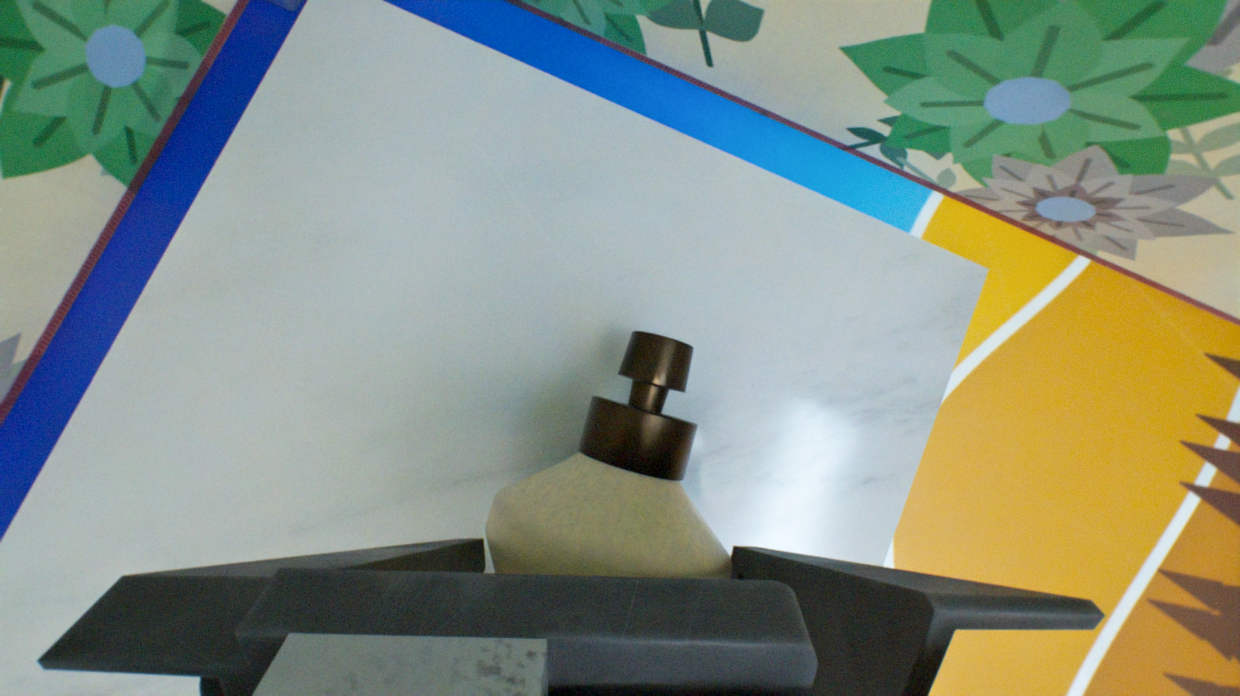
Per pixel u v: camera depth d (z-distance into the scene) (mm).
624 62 215
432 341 197
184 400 190
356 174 202
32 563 182
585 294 202
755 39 179
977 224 215
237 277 196
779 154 214
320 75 206
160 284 194
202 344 193
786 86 194
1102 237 200
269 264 197
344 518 189
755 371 201
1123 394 210
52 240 179
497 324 199
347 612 51
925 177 210
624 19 197
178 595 57
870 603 73
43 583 182
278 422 191
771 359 202
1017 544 202
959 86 162
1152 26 124
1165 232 184
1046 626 60
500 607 52
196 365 192
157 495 186
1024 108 160
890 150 204
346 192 201
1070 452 207
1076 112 154
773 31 172
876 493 199
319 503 189
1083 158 169
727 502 196
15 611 180
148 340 192
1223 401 212
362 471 191
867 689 73
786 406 201
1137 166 163
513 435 195
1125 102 145
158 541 185
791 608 54
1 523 185
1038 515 203
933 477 203
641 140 209
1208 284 200
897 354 205
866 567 93
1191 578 204
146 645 52
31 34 152
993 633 198
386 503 190
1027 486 204
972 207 216
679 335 202
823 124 206
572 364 198
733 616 52
